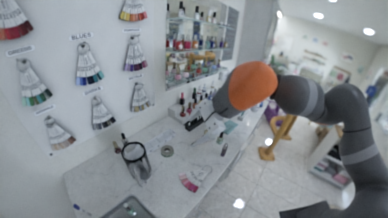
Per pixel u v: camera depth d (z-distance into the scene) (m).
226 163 0.566
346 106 0.267
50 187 0.345
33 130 0.257
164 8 0.491
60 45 0.256
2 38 0.119
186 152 0.608
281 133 1.390
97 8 0.289
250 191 1.217
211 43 0.787
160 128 0.735
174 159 0.568
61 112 0.330
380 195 0.144
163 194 0.424
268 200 1.107
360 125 0.226
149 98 0.644
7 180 0.194
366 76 2.721
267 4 0.873
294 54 4.731
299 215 0.430
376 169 0.173
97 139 0.505
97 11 0.294
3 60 0.141
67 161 0.403
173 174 0.502
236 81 0.340
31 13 0.154
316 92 0.293
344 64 3.325
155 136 0.678
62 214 0.406
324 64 3.956
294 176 1.334
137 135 0.669
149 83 0.606
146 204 0.381
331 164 1.197
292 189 1.181
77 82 0.335
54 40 0.235
